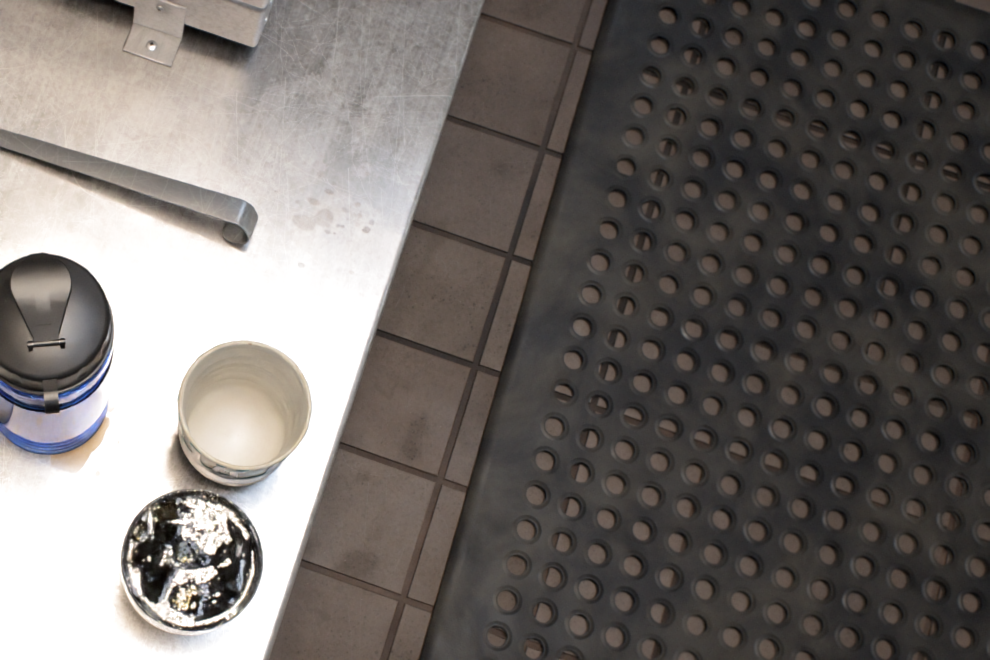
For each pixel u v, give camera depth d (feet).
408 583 6.278
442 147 6.697
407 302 6.533
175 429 3.343
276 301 3.416
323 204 3.471
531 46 6.820
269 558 3.287
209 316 3.403
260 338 3.396
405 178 3.493
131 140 3.488
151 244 3.435
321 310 3.415
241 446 3.300
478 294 6.553
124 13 3.558
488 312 6.540
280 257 3.439
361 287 3.431
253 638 3.248
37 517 3.288
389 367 6.466
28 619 3.239
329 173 3.489
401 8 3.587
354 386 3.382
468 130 6.719
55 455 3.318
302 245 3.448
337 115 3.521
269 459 3.274
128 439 3.334
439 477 6.382
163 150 3.486
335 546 6.288
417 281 6.555
